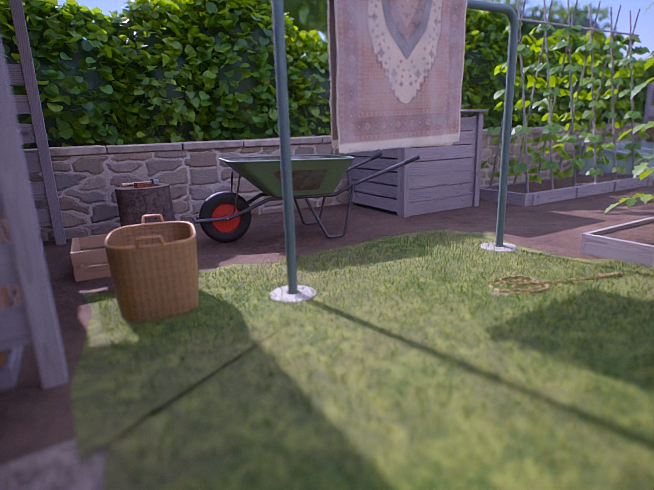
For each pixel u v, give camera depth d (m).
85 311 2.075
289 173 2.043
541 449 1.108
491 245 2.935
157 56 4.194
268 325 1.861
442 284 2.275
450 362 1.527
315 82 5.011
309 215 4.211
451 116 2.447
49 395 1.408
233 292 2.256
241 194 4.216
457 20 2.331
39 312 1.391
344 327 1.820
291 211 2.087
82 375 1.518
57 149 3.398
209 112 4.657
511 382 1.398
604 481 1.004
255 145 4.162
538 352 1.575
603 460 1.066
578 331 1.722
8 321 1.374
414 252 2.866
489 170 5.838
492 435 1.163
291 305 2.066
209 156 3.995
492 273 2.418
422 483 1.015
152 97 4.192
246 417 1.268
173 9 4.440
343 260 2.742
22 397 1.402
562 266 2.497
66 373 1.490
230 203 3.209
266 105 4.813
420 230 3.467
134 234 2.283
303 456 1.110
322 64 5.133
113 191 3.664
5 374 1.440
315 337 1.741
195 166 3.951
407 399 1.328
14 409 1.341
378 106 2.181
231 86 4.454
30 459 1.132
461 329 1.770
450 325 1.809
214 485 1.028
